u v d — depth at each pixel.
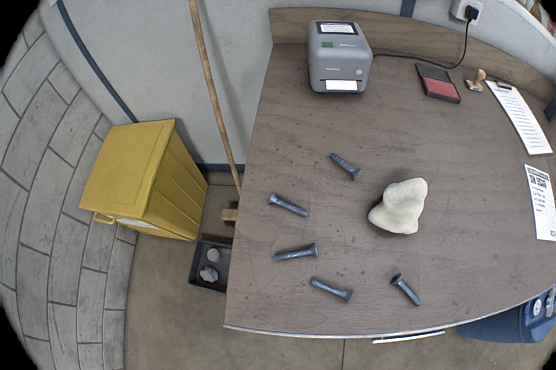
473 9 0.350
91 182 0.835
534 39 0.331
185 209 1.146
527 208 0.352
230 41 0.652
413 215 0.317
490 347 0.827
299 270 0.355
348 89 0.454
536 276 0.279
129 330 1.054
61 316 0.585
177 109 0.963
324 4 0.518
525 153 0.415
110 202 0.786
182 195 1.106
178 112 0.982
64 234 0.726
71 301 0.689
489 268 0.316
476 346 0.862
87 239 0.886
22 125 0.433
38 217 0.566
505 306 0.274
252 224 0.392
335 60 0.409
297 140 0.461
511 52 0.451
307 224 0.386
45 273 0.560
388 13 0.508
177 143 1.014
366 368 0.932
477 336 0.740
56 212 0.684
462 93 0.510
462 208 0.373
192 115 1.003
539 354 0.562
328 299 0.331
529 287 0.274
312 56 0.412
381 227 0.352
